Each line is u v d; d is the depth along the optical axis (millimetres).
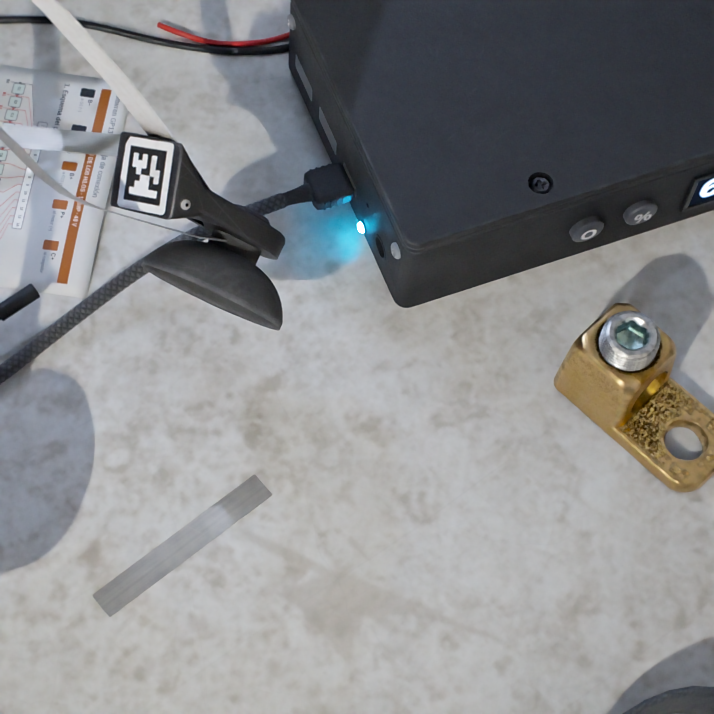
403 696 456
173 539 471
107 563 468
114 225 513
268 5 551
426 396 494
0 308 486
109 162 521
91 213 512
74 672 454
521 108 491
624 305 480
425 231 472
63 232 509
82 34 416
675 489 484
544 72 496
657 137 489
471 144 485
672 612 470
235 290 441
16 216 510
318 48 496
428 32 500
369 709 454
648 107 493
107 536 471
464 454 487
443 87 492
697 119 492
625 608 470
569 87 495
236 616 463
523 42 501
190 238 497
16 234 508
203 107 533
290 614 464
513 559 475
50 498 475
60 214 511
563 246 506
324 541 474
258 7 550
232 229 445
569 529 479
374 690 457
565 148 486
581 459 489
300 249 513
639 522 481
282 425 488
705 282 516
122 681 454
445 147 484
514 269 507
